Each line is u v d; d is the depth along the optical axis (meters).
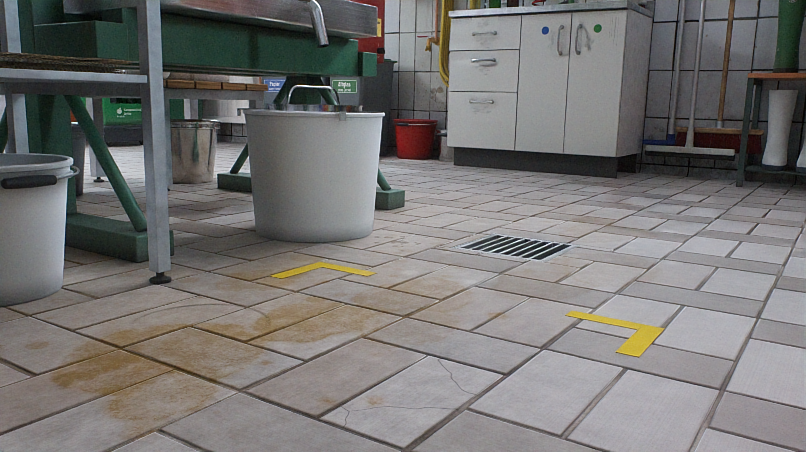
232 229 1.889
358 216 1.778
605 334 1.101
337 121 1.673
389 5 4.500
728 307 1.257
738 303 1.285
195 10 1.584
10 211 1.134
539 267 1.531
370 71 2.296
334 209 1.727
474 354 0.995
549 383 0.899
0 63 1.079
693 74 3.531
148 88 1.262
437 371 0.930
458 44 3.725
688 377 0.929
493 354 0.997
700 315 1.206
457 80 3.759
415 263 1.543
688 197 2.765
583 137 3.411
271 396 0.841
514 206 2.422
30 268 1.183
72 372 0.900
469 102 3.737
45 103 1.645
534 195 2.722
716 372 0.949
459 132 3.798
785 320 1.188
